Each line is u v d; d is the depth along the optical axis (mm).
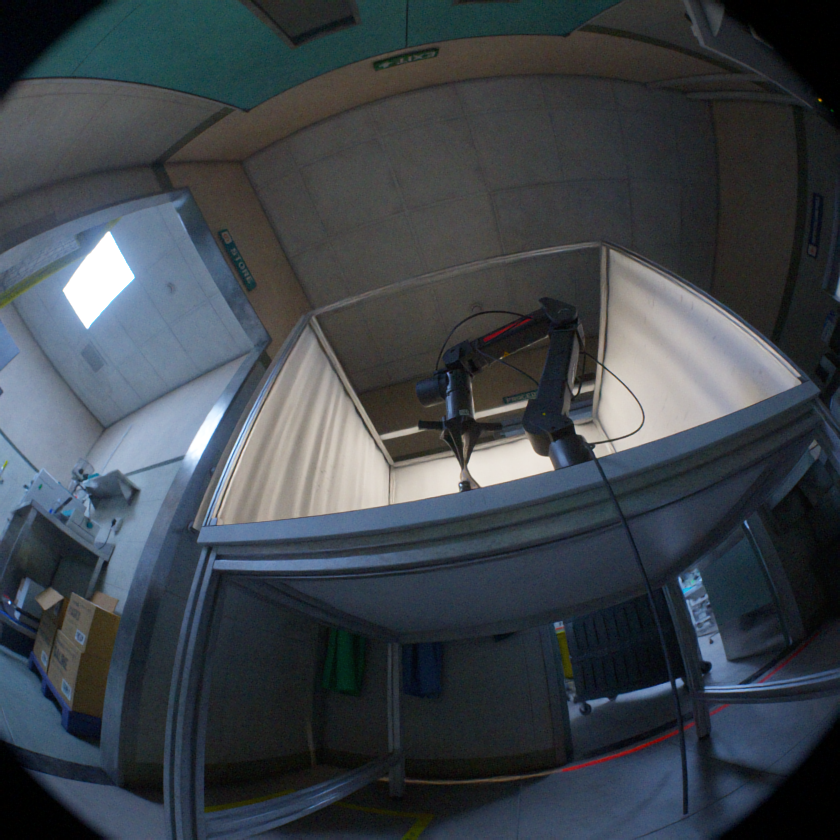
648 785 243
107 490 1590
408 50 661
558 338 530
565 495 332
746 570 967
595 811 234
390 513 382
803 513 745
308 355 1095
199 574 395
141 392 2789
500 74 1063
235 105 667
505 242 1978
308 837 230
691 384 678
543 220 1836
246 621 931
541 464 1479
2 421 1469
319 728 966
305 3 596
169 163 835
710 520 503
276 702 846
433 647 1202
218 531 441
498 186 1691
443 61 824
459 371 627
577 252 1983
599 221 1784
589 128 1281
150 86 274
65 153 250
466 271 2155
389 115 1339
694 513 445
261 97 703
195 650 297
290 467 833
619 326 1050
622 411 1212
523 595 676
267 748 654
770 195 793
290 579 396
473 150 1515
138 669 437
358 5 295
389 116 1344
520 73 1041
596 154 1417
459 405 598
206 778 360
